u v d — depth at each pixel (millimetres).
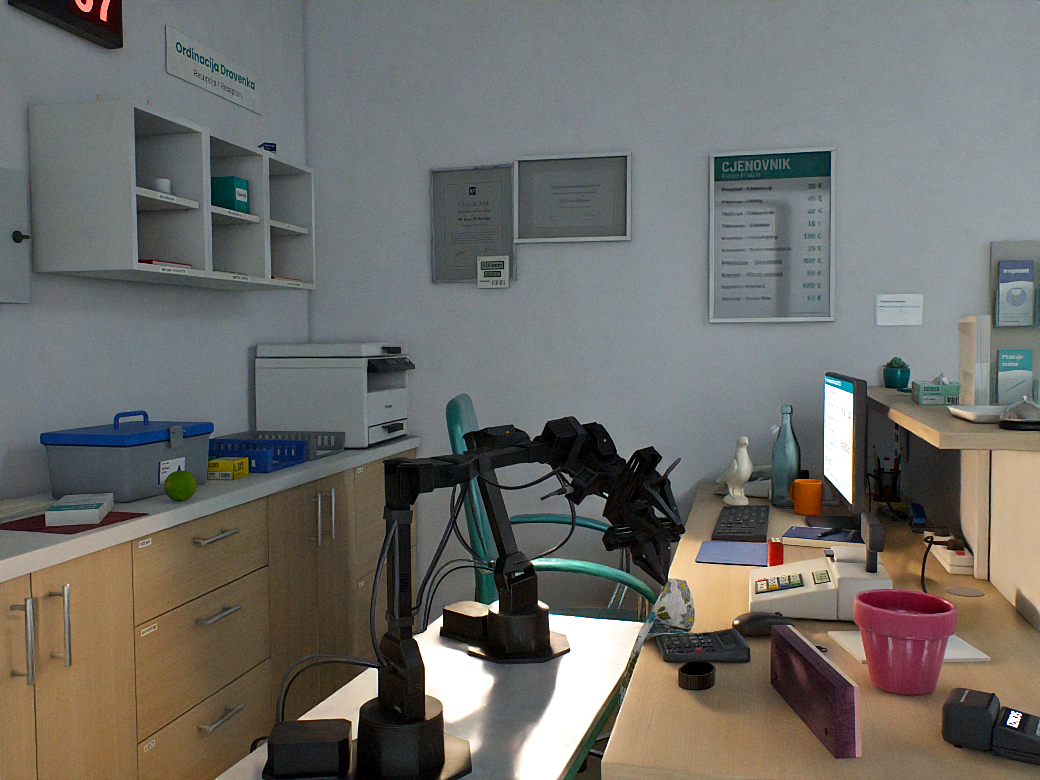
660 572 1630
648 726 1265
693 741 1217
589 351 3462
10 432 2228
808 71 3230
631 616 2737
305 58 3675
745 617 1636
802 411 3291
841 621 1726
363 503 3149
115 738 1925
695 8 3310
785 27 3241
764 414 3323
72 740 1803
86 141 2238
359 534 3118
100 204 2237
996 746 1162
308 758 1344
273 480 2515
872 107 3187
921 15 3136
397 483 1353
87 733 1844
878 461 2973
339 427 3192
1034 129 3071
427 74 3559
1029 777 1111
